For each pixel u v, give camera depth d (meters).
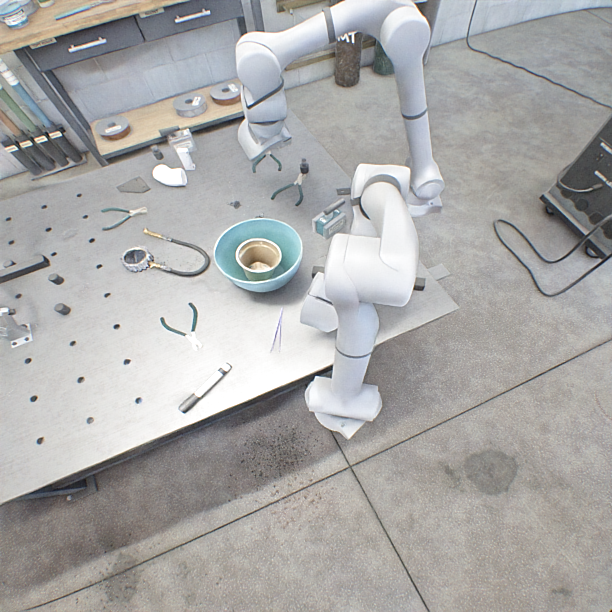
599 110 2.324
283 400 1.546
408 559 1.253
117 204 0.986
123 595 1.246
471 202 2.006
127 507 1.382
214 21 1.723
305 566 1.261
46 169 2.305
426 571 1.233
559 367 1.543
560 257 1.805
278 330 0.780
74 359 0.774
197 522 1.345
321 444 1.453
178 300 0.830
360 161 2.208
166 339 0.785
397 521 1.310
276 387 0.721
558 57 2.634
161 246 0.907
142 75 2.147
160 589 1.250
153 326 0.801
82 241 0.931
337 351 0.441
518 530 1.273
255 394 0.717
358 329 0.371
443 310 0.780
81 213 0.979
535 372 1.539
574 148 2.166
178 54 2.123
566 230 1.881
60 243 0.932
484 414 1.471
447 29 2.697
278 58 0.534
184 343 0.778
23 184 2.292
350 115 2.426
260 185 0.988
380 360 1.606
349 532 1.303
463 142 2.241
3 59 1.795
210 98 2.249
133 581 1.266
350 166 2.192
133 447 0.681
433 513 1.315
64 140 2.193
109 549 1.317
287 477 1.402
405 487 1.362
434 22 2.382
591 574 1.193
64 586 1.266
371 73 2.649
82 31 1.546
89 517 1.371
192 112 2.139
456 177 2.102
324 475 1.398
